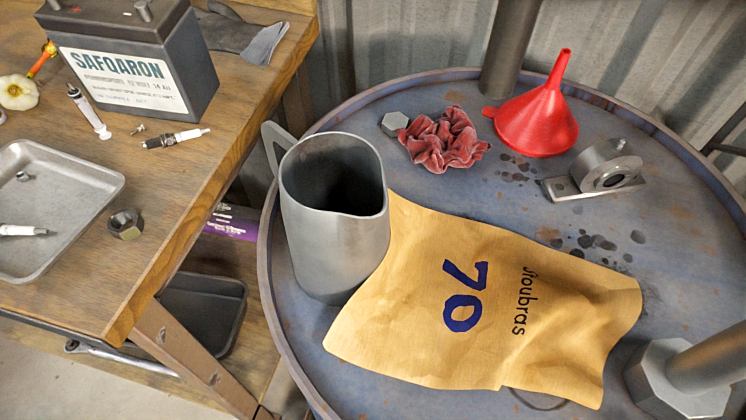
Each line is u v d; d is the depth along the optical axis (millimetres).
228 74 684
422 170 590
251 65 696
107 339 461
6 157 570
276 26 744
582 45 723
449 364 438
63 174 569
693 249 520
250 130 643
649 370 406
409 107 659
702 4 624
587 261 507
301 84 832
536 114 583
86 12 523
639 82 714
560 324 439
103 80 585
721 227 536
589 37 708
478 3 718
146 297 505
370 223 358
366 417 419
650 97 759
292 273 505
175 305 1190
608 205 556
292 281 500
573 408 423
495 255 496
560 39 725
